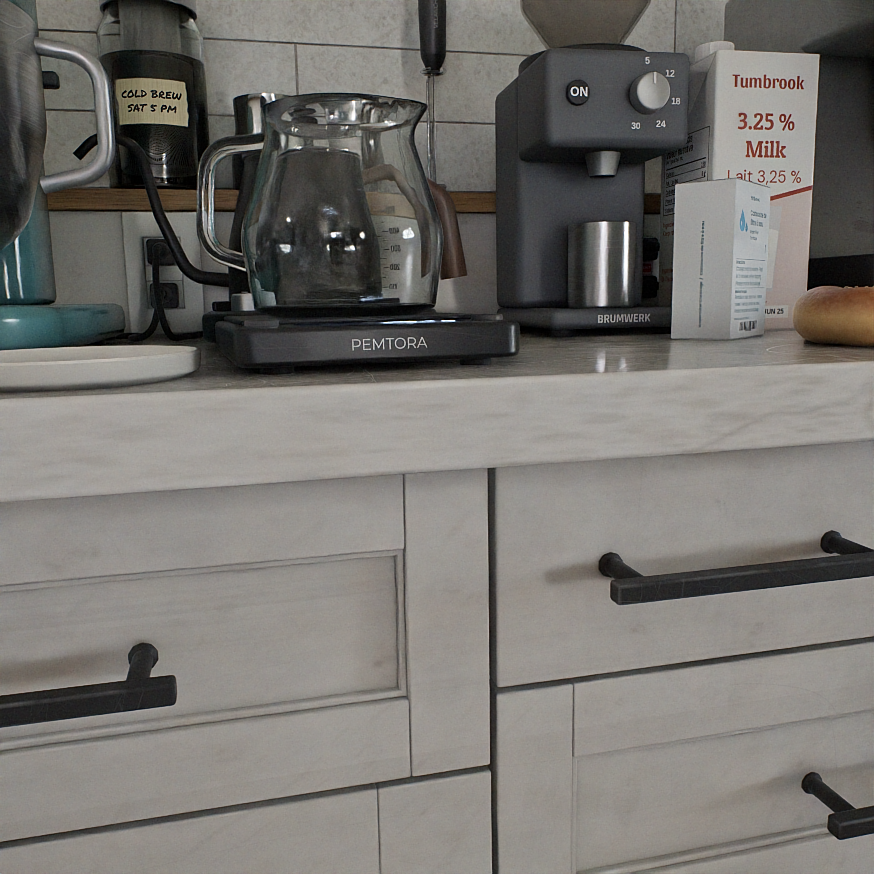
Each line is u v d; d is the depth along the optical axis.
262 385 0.335
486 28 0.936
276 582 0.380
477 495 0.388
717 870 0.458
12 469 0.307
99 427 0.312
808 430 0.388
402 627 0.393
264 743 0.382
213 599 0.374
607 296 0.687
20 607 0.354
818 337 0.505
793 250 0.699
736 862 0.460
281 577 0.380
